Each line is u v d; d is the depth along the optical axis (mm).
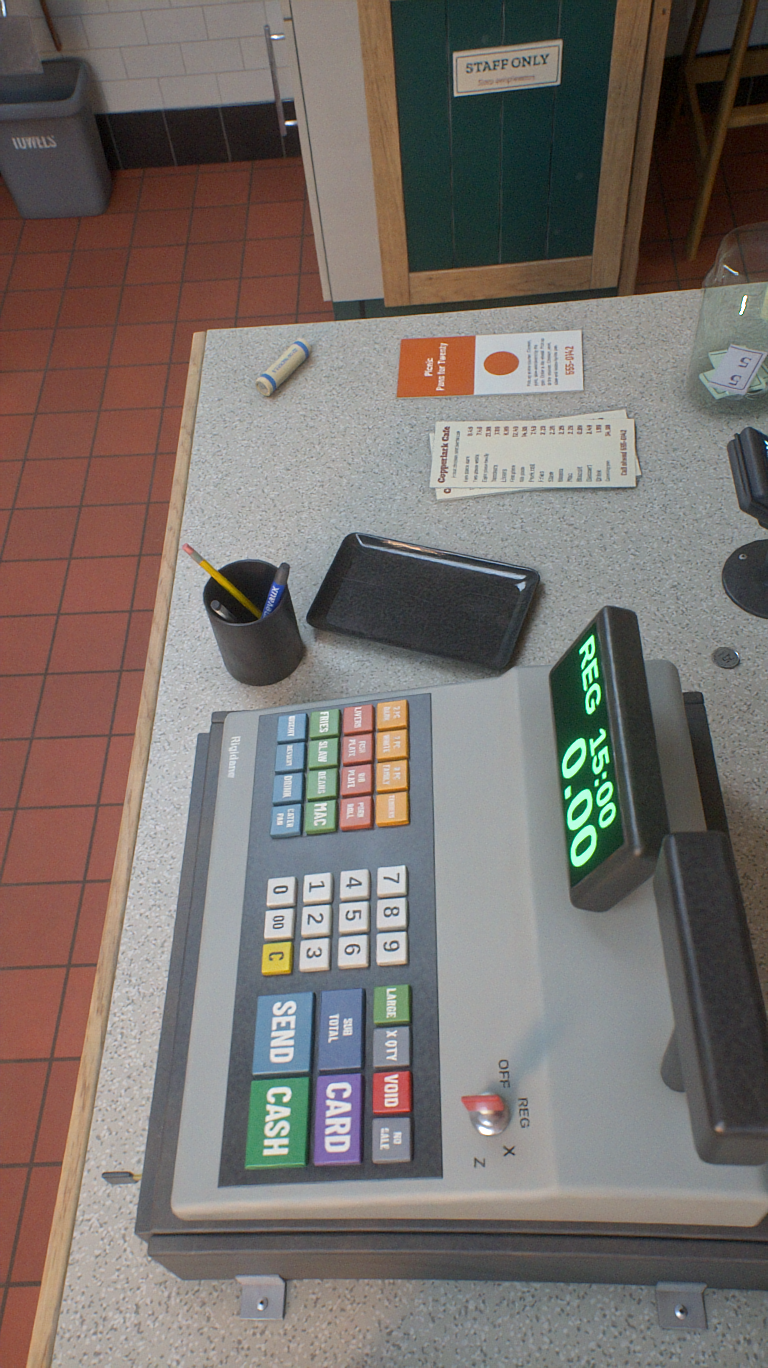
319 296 2875
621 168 2381
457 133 2329
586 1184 665
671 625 1099
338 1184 708
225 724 929
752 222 2847
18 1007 1904
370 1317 801
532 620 1119
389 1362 786
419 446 1270
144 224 3110
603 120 2308
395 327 1387
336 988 776
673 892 580
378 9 2146
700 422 1245
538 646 1101
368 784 852
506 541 1180
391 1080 727
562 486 1207
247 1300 812
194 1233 744
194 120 3136
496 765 840
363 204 2499
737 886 578
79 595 2400
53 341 2874
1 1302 1667
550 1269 752
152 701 1110
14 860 2059
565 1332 786
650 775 702
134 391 2744
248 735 914
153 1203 755
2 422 2725
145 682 1124
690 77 2869
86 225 3130
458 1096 717
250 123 3138
